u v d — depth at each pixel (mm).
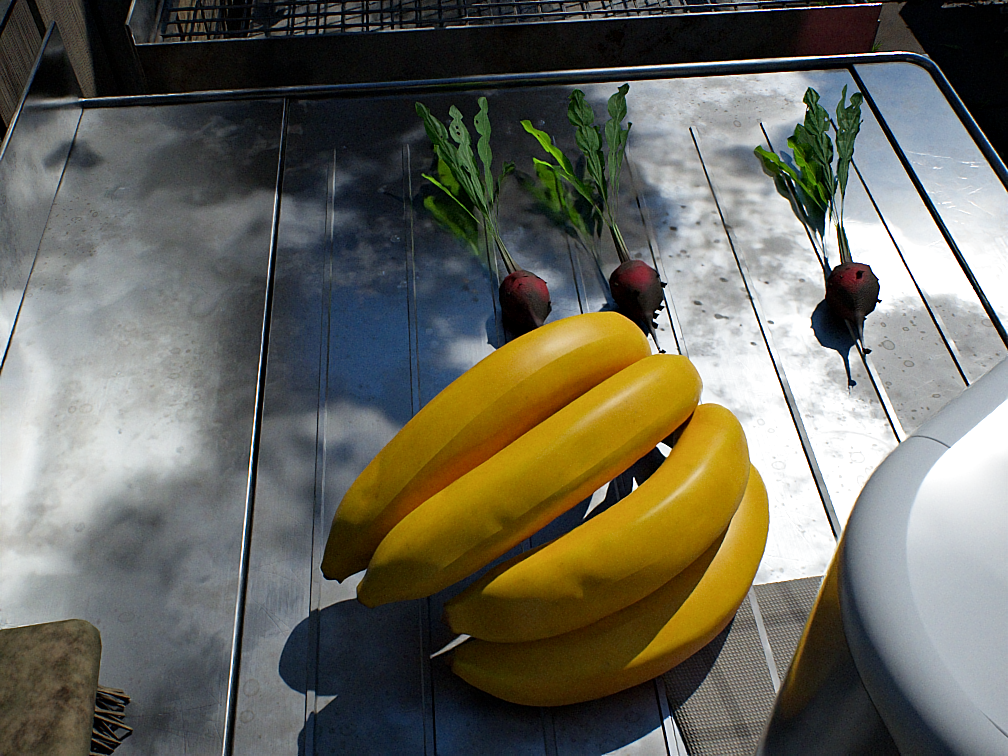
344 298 558
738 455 410
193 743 394
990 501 162
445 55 776
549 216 603
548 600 367
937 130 653
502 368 399
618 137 602
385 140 654
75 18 794
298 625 428
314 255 582
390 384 517
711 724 397
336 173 632
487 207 589
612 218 597
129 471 480
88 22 824
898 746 147
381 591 376
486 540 369
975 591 152
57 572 444
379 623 429
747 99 681
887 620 150
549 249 584
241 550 451
